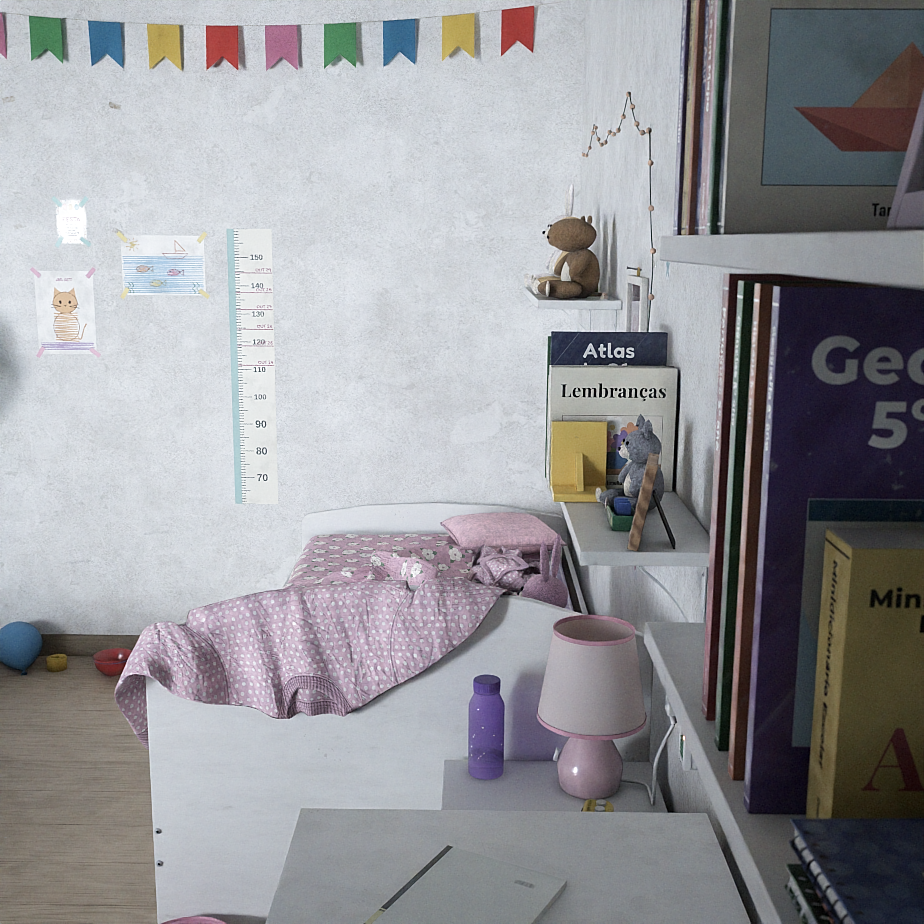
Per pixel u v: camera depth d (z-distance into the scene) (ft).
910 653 1.728
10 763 11.349
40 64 12.940
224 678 7.183
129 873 9.399
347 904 4.737
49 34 12.810
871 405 1.834
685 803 6.418
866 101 2.118
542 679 7.203
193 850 7.462
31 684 13.357
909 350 1.816
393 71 12.904
